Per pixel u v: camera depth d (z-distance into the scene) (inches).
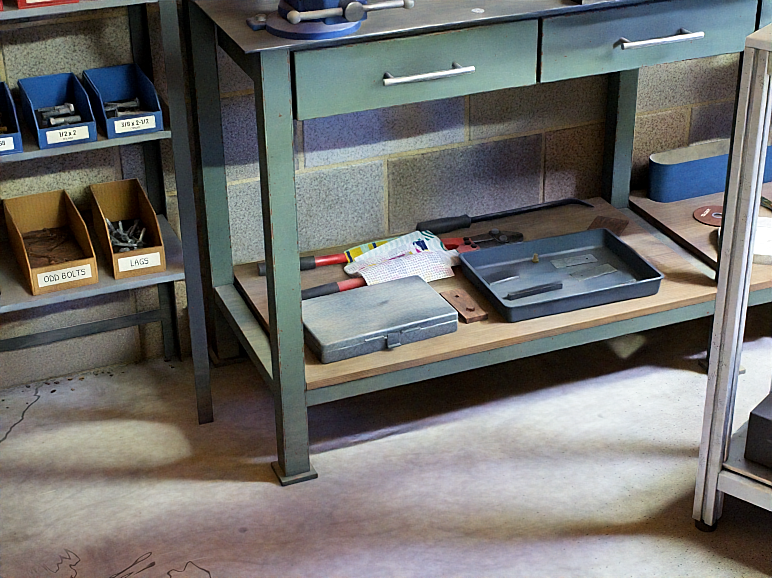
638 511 101.45
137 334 120.79
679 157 132.05
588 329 110.43
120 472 106.95
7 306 101.91
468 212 128.23
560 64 98.38
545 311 110.17
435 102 121.79
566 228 125.27
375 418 113.12
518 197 129.62
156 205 115.55
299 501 103.20
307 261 117.95
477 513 101.53
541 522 100.45
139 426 112.67
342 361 104.83
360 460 107.82
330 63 91.55
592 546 97.91
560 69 98.57
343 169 121.21
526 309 109.35
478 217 125.30
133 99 105.94
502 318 110.43
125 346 120.70
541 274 116.86
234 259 121.04
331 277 117.36
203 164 112.36
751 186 86.05
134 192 113.28
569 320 109.95
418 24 91.22
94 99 101.58
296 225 95.94
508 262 118.84
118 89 105.56
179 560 97.30
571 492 103.65
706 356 119.25
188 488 104.92
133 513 102.26
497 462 107.27
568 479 105.13
